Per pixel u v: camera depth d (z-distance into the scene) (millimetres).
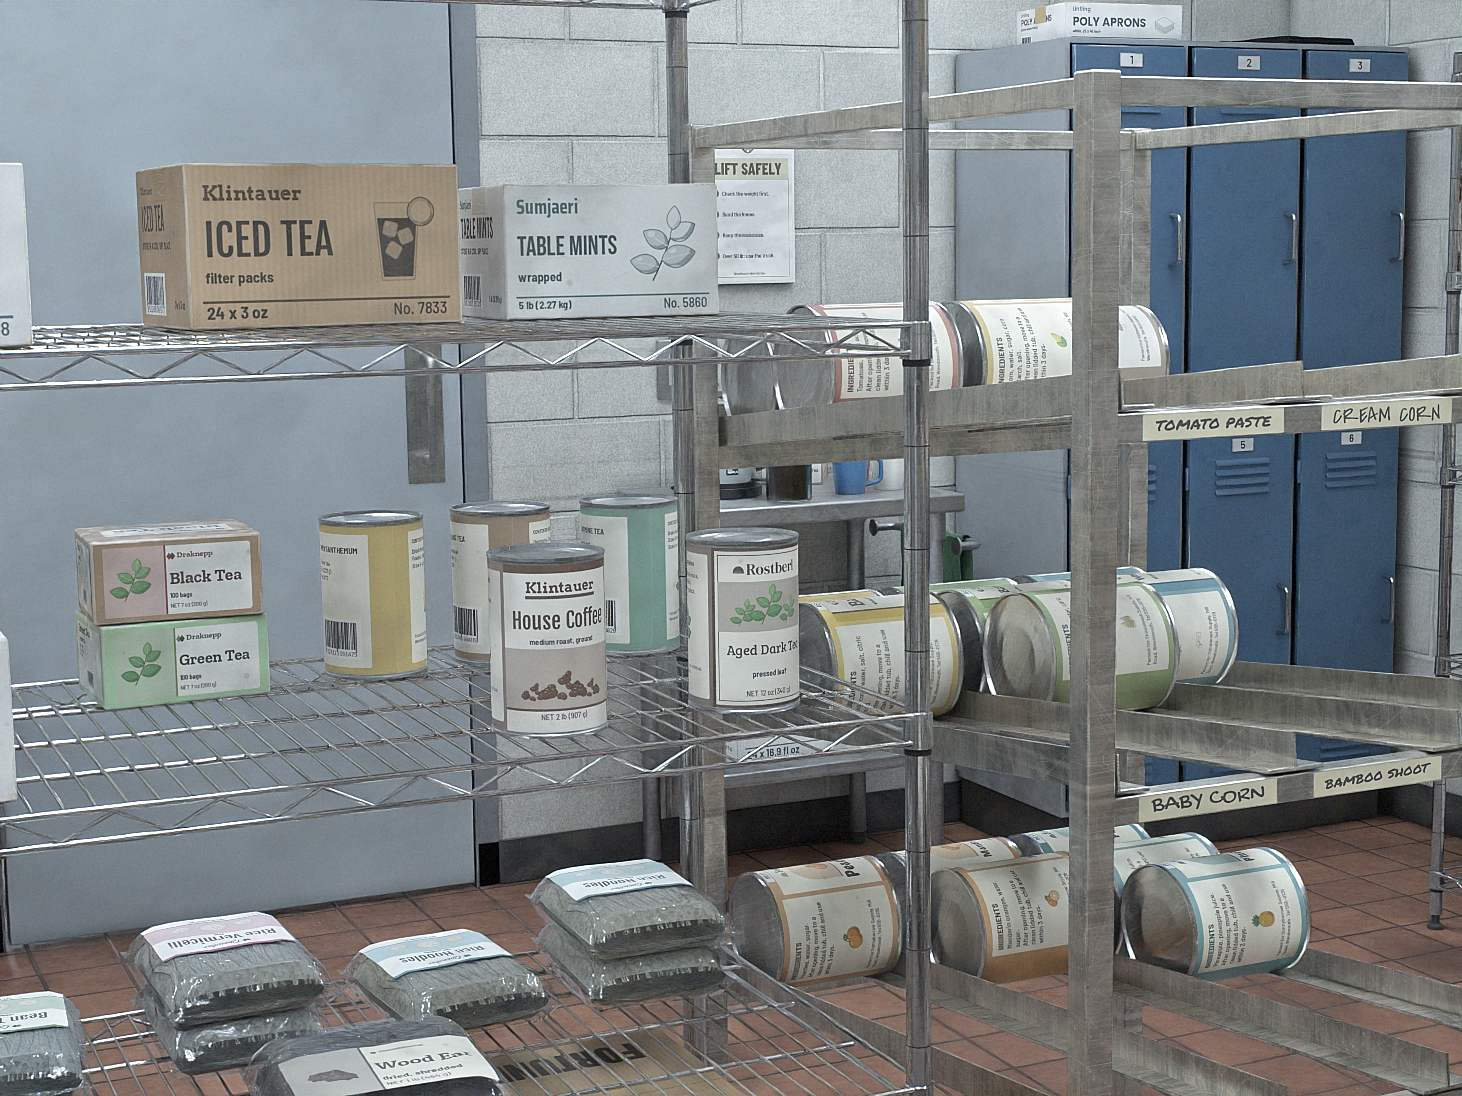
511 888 4889
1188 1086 2354
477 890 4878
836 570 5185
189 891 4633
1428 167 5131
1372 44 5273
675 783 5076
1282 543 5106
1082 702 2060
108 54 4374
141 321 4459
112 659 2233
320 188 2194
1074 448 2043
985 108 2151
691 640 2202
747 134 2641
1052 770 2184
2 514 4391
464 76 4675
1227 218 4938
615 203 2346
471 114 4691
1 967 4399
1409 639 5297
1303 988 4166
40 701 4463
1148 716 2385
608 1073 2487
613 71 4816
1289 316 5040
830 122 2446
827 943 2858
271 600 4634
